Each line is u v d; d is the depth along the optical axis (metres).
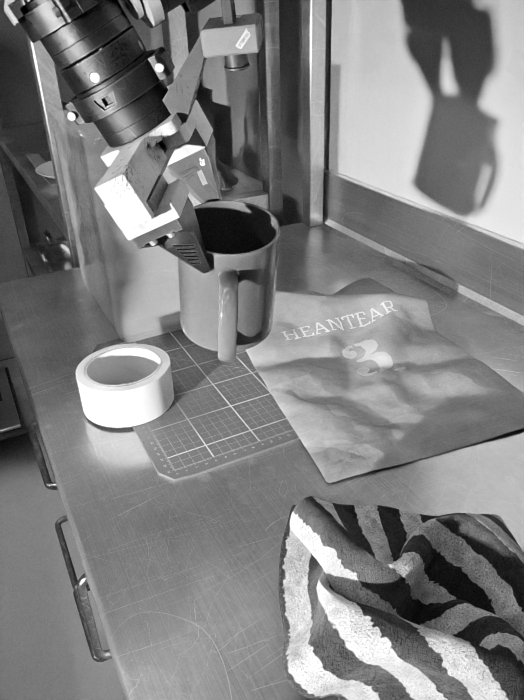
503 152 0.798
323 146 1.127
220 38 0.386
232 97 1.465
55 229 2.280
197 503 0.559
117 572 0.495
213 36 0.386
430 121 0.901
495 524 0.465
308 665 0.383
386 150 1.007
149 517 0.546
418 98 0.911
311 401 0.674
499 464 0.589
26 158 1.571
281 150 1.318
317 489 0.569
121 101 0.401
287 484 0.576
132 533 0.531
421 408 0.668
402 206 0.981
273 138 1.174
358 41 1.001
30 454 2.061
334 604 0.397
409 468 0.589
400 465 0.593
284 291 0.880
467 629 0.408
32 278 1.024
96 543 0.522
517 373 0.724
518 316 0.823
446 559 0.460
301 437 0.629
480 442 0.618
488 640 0.383
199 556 0.506
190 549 0.513
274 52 1.103
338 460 0.592
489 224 0.850
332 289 0.944
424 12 0.858
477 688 0.356
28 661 1.417
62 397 0.715
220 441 0.630
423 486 0.567
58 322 0.881
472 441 0.617
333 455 0.599
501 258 0.825
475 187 0.856
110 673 1.384
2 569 1.649
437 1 0.832
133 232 0.408
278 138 1.178
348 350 0.778
